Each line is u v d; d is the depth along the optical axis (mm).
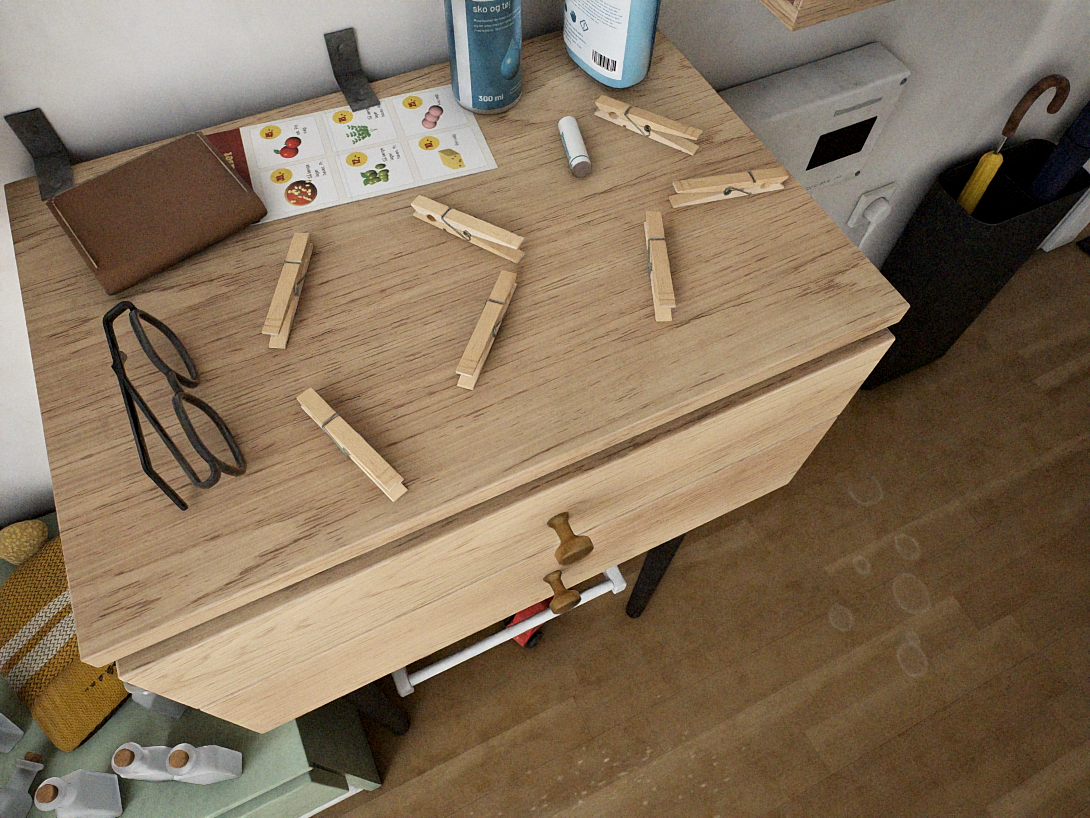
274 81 558
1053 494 1349
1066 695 1173
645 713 1147
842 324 464
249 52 532
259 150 532
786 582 1257
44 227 492
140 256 457
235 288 469
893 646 1206
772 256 492
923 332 1305
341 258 484
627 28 525
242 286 470
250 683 464
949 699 1166
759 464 587
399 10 557
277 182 516
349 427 405
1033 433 1413
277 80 558
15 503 810
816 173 879
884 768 1115
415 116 554
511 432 421
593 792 1091
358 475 405
